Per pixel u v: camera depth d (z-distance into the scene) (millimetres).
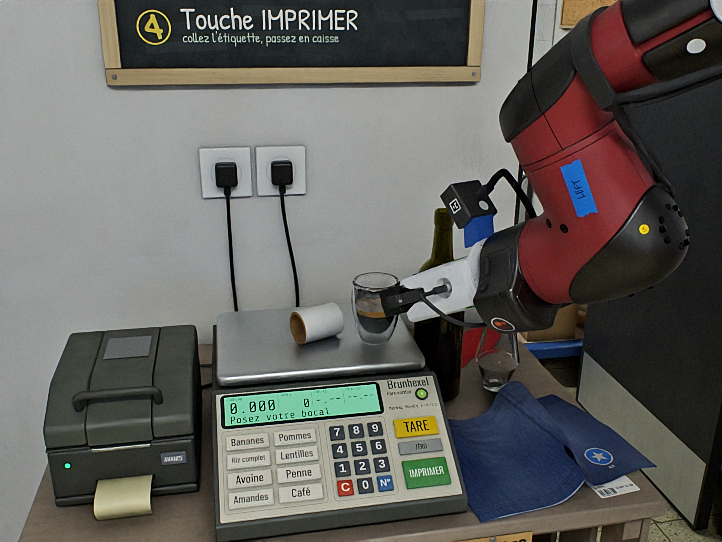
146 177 1164
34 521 825
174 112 1137
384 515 804
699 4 450
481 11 1158
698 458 1899
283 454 821
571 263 579
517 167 1284
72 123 1114
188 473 854
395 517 808
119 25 1071
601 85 500
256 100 1155
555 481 887
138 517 833
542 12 3166
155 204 1182
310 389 884
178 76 1103
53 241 1170
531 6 1189
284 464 818
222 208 1206
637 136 519
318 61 1145
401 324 1040
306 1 1110
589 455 952
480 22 1164
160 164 1161
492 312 640
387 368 926
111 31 1063
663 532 1940
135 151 1146
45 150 1120
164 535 805
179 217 1197
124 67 1092
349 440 845
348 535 807
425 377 912
